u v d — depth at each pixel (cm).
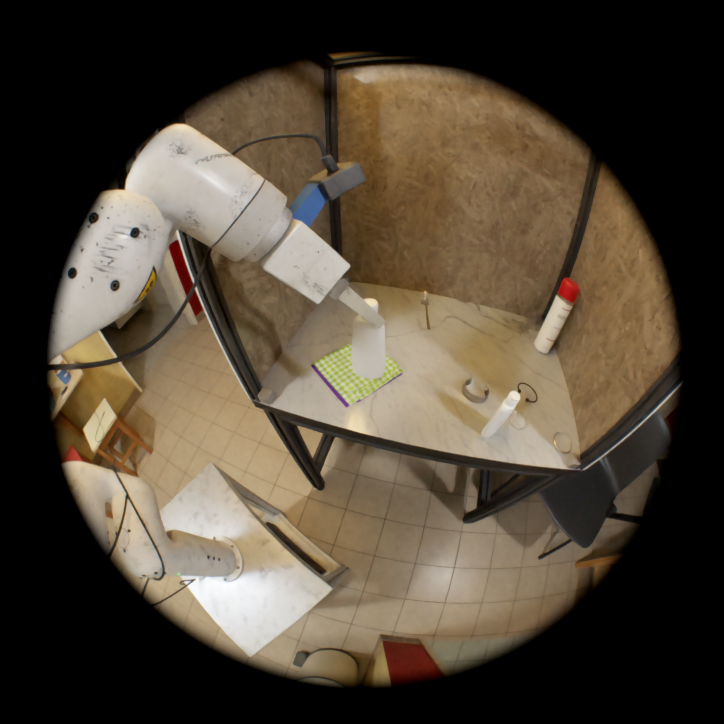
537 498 105.8
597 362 43.8
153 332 213.9
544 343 64.9
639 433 56.1
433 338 71.2
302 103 34.3
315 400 57.0
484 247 68.5
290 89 27.9
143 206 6.6
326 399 57.2
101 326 7.3
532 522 96.7
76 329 5.8
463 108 35.9
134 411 142.9
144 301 238.9
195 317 211.4
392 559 93.3
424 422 52.9
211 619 58.8
